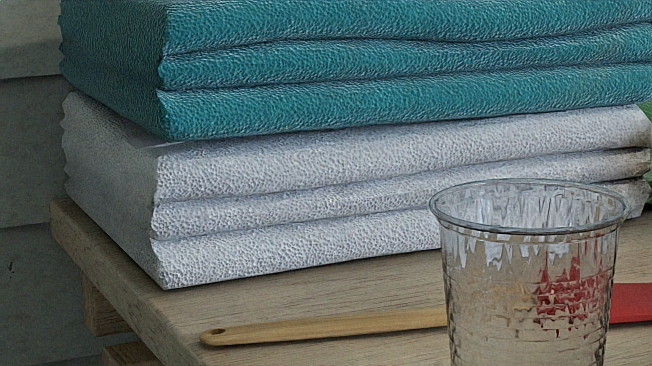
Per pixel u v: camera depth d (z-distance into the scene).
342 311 0.765
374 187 0.845
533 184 0.574
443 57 0.835
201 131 0.777
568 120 0.883
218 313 0.766
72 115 0.951
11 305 1.036
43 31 0.999
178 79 0.770
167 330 0.751
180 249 0.799
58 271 1.046
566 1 0.863
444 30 0.828
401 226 0.849
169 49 0.758
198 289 0.807
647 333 0.723
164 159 0.785
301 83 0.811
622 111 0.905
